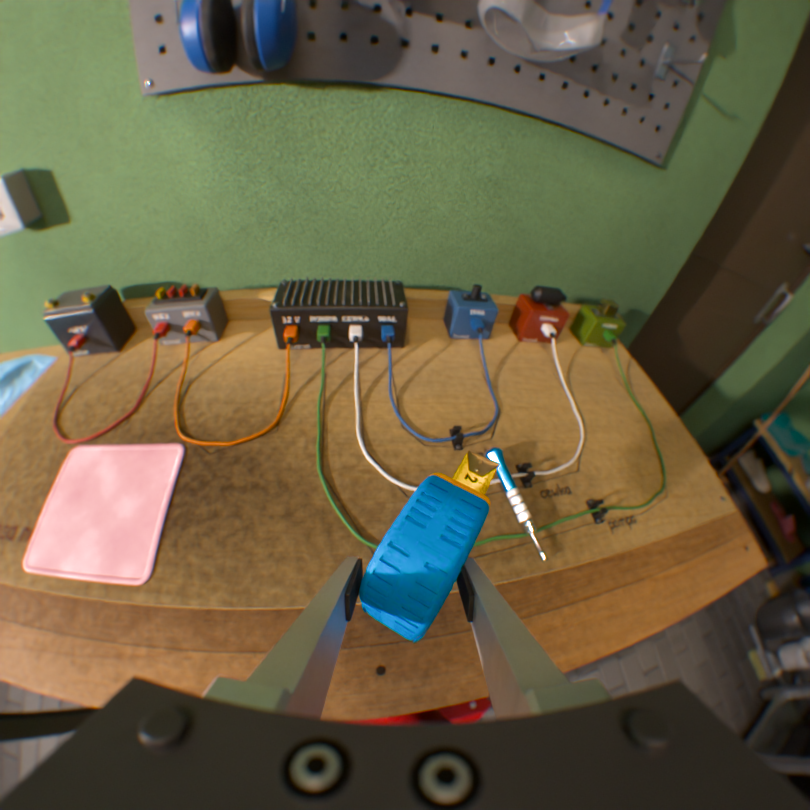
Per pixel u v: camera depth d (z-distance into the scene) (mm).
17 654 143
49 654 157
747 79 241
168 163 304
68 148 232
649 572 302
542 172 402
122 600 204
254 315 478
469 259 516
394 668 225
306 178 372
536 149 374
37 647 156
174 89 228
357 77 271
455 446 370
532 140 363
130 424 321
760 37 178
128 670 177
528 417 421
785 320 873
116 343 387
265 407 371
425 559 111
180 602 217
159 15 160
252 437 336
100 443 296
